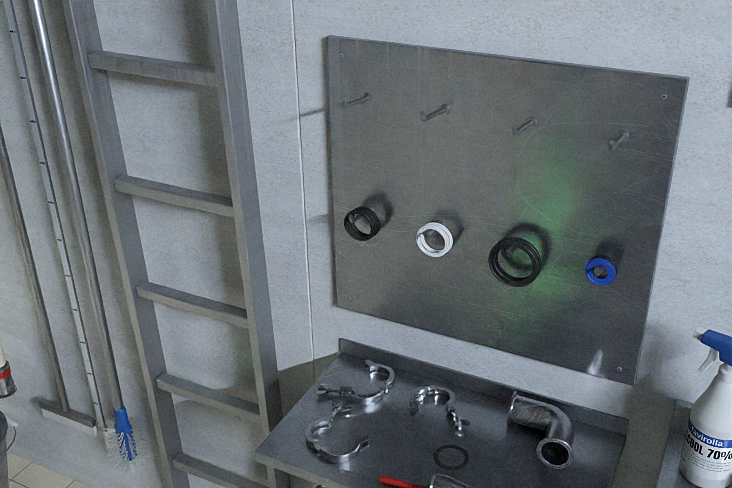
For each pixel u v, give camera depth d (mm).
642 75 1201
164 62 1513
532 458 1457
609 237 1338
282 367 1859
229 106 1458
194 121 1655
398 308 1607
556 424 1458
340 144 1498
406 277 1564
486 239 1446
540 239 1397
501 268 1431
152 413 2030
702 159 1231
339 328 1725
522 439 1500
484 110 1339
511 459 1455
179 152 1711
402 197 1487
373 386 1641
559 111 1282
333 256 1645
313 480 1442
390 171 1474
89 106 1618
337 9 1398
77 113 1799
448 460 1455
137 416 2208
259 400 1812
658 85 1197
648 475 1531
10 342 2334
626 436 1514
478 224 1440
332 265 1657
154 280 1928
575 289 1409
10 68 1833
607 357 1439
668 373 1417
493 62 1296
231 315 1743
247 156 1542
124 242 1782
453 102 1358
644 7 1174
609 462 1445
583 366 1470
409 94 1389
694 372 1393
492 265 1415
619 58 1221
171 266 1880
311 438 1484
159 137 1718
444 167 1420
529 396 1566
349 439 1506
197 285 1868
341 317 1708
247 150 1538
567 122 1284
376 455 1469
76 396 2302
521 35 1273
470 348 1590
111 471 2394
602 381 1485
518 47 1284
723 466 1289
